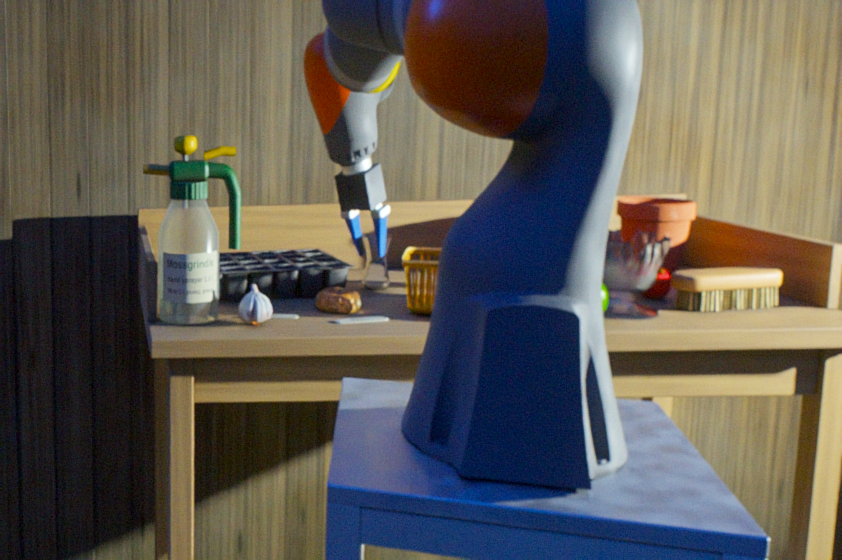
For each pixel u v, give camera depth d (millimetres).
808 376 1558
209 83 2175
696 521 864
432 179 2166
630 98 957
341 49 1547
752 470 2210
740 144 2106
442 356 1037
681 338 1519
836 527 2214
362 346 1557
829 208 2111
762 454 2200
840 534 2215
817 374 1558
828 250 1606
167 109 2179
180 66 2171
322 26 2132
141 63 2175
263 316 1625
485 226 1004
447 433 1039
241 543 2320
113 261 2244
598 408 979
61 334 2283
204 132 2182
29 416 2318
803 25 2059
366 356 1604
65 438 2320
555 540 898
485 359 945
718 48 2077
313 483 2286
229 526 2319
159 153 2197
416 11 1016
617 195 2040
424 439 1043
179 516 1656
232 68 2161
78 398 2299
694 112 2104
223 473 2303
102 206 2230
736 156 2111
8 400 2310
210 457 2303
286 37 2139
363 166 1798
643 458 1007
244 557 2323
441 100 988
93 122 2205
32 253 2257
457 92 967
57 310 2276
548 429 932
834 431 1555
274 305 1787
